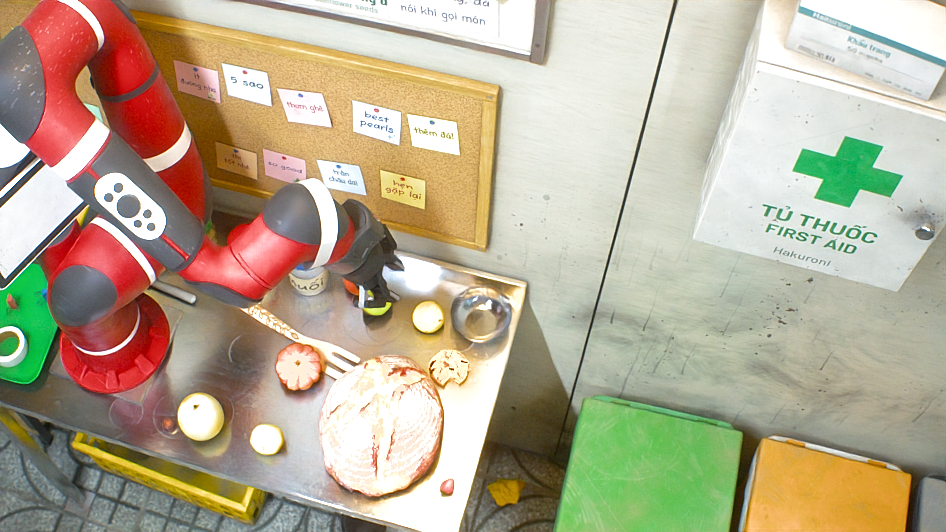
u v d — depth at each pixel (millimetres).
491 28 1372
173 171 1545
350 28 1458
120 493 2539
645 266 1786
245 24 1503
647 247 1736
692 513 1995
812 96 1150
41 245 1488
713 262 1724
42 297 1906
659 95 1418
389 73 1495
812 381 1975
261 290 1426
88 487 2540
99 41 1304
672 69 1369
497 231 1811
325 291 1948
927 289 1628
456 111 1540
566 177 1631
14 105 1208
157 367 1838
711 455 2055
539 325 2057
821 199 1299
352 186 1777
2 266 1431
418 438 1728
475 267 1931
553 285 1916
